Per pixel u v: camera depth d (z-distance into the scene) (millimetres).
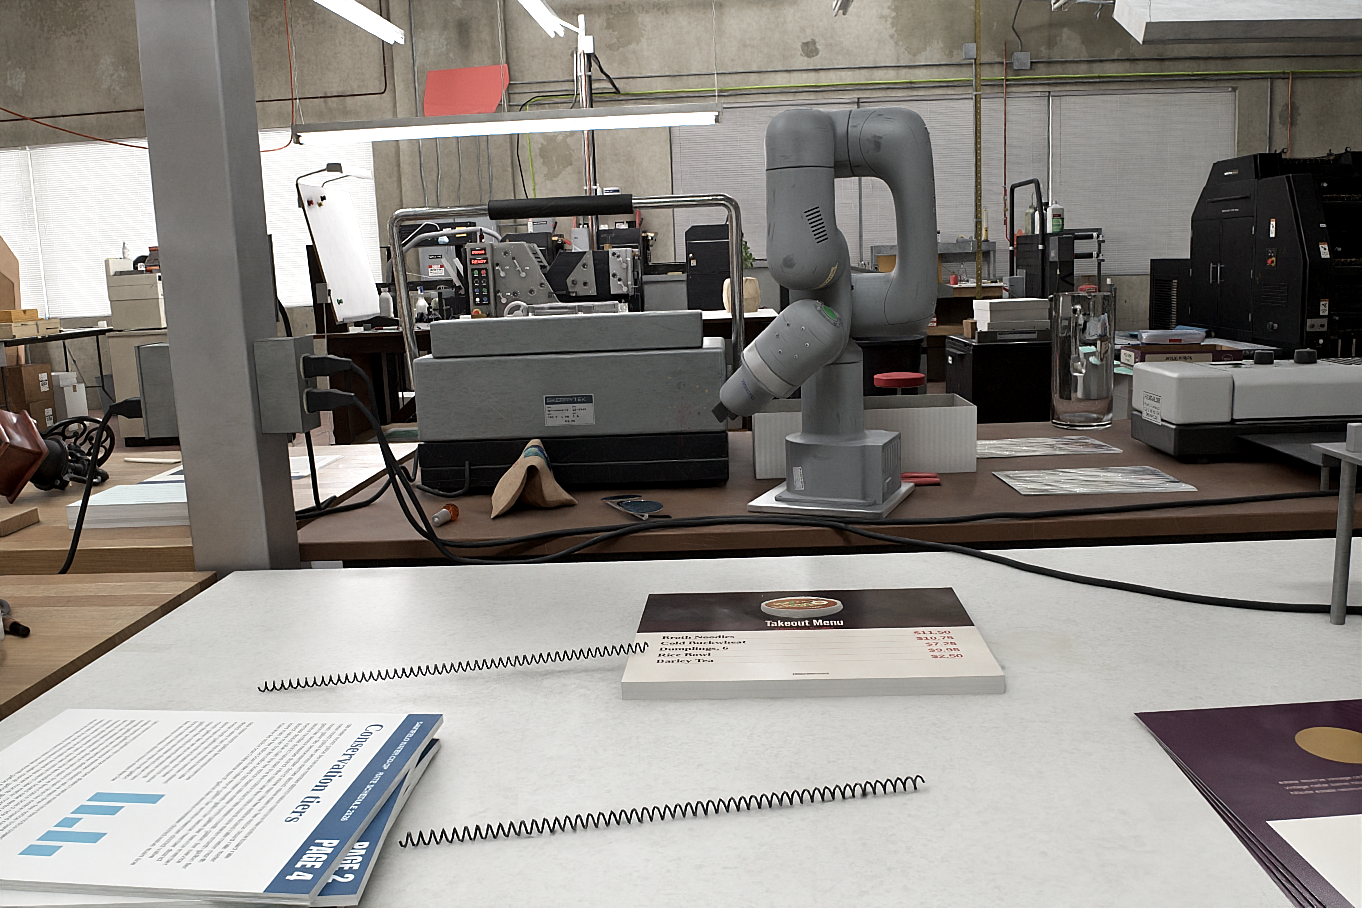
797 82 10257
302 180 10621
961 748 694
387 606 1045
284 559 1251
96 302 10912
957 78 10194
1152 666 814
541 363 1505
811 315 1226
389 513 1455
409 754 663
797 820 614
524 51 10298
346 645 937
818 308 1233
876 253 10238
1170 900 517
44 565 1331
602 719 764
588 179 7758
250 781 633
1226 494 1365
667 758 699
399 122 6001
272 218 10692
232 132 1143
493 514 1395
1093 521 1272
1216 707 735
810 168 1198
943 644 843
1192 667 808
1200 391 1537
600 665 869
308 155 10563
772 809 628
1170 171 10297
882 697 782
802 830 603
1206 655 830
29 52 10457
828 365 1354
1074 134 10268
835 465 1349
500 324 1497
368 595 1083
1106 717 729
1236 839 567
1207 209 8256
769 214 1231
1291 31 6896
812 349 1229
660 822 618
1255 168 7472
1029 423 1995
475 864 580
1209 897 517
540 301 7008
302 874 530
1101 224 10406
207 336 1166
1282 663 805
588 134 7731
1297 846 549
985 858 565
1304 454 1382
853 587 1047
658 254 10592
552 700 801
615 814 613
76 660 926
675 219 10552
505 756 711
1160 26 6905
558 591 1073
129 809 601
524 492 1440
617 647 909
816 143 1195
